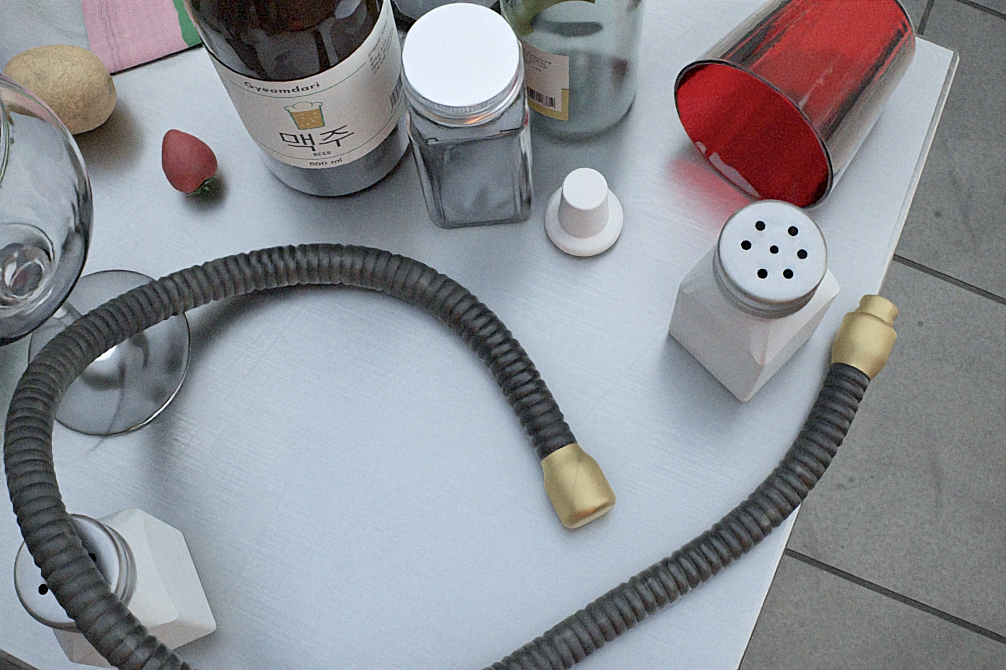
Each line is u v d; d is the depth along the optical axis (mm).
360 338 545
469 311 528
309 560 519
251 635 511
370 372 541
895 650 1095
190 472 531
